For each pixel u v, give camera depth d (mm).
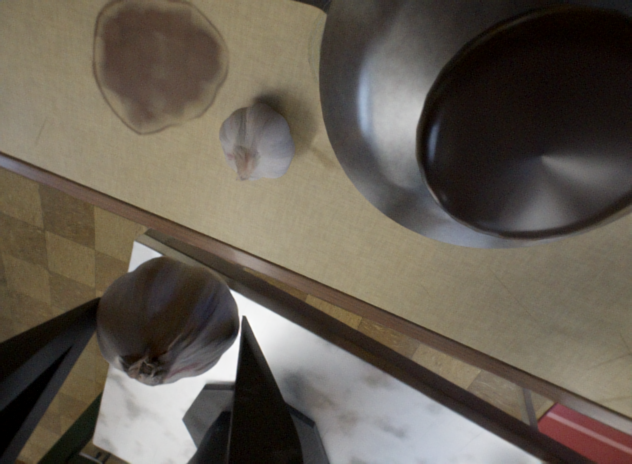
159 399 599
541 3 68
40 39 301
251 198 317
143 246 459
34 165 363
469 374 1517
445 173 55
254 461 104
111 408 644
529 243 101
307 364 480
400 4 76
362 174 100
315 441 530
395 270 312
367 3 81
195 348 143
